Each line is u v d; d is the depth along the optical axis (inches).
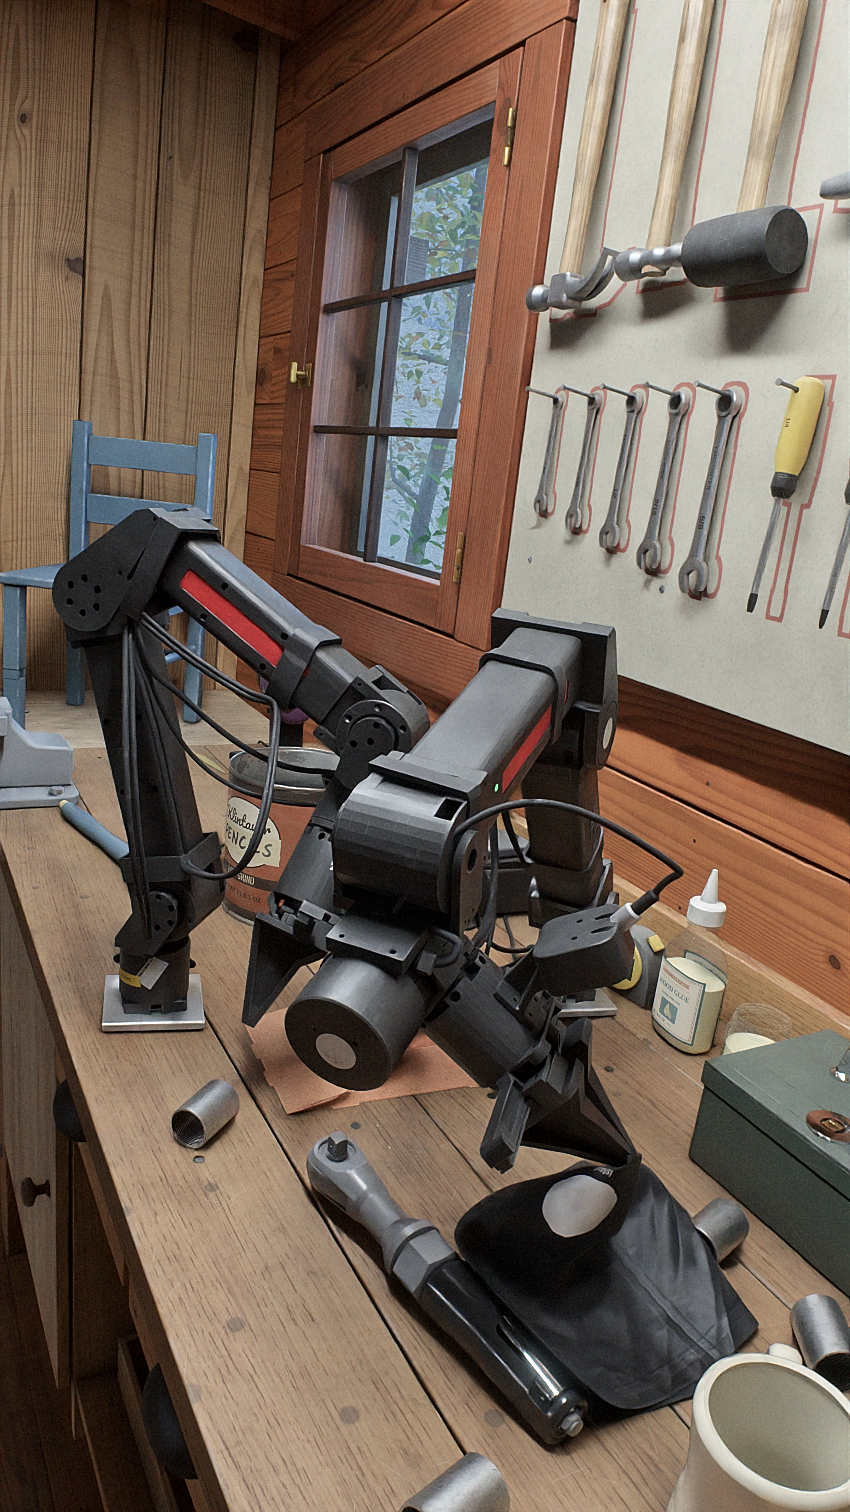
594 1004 38.74
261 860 41.93
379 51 63.86
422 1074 33.39
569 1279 24.99
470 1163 29.49
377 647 65.20
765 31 34.81
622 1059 35.87
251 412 86.09
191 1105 28.55
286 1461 19.69
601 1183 22.79
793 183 34.15
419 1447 20.33
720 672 38.21
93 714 78.96
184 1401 21.21
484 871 33.98
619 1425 21.31
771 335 35.36
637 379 41.67
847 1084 29.38
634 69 40.93
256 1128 29.87
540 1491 19.64
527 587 49.21
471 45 52.81
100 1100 30.26
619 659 43.36
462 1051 22.05
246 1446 19.91
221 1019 35.48
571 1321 23.91
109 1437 45.91
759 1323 24.52
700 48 36.66
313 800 41.16
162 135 76.54
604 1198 22.93
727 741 39.79
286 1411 20.80
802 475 34.46
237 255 81.76
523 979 22.21
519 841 48.00
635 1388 22.11
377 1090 32.30
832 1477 18.07
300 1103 30.97
